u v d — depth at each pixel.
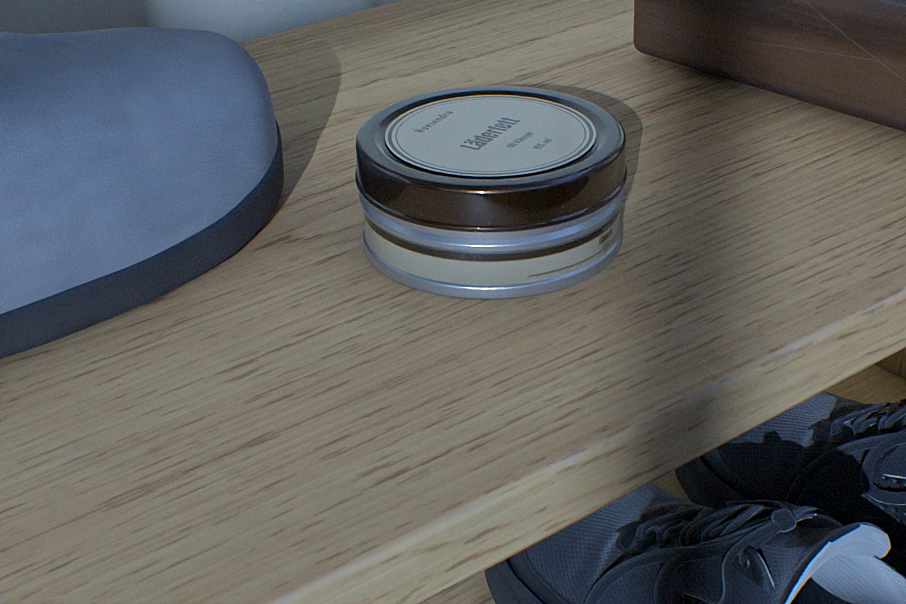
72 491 0.369
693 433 0.405
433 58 0.617
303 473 0.373
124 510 0.362
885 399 0.966
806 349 0.424
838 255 0.465
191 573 0.342
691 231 0.481
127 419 0.395
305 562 0.344
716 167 0.521
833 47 0.543
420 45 0.630
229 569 0.343
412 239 0.445
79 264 0.425
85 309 0.430
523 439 0.384
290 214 0.497
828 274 0.455
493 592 0.790
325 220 0.493
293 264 0.467
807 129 0.548
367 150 0.454
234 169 0.466
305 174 0.523
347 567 0.343
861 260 0.462
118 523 0.358
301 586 0.337
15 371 0.417
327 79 0.599
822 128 0.548
